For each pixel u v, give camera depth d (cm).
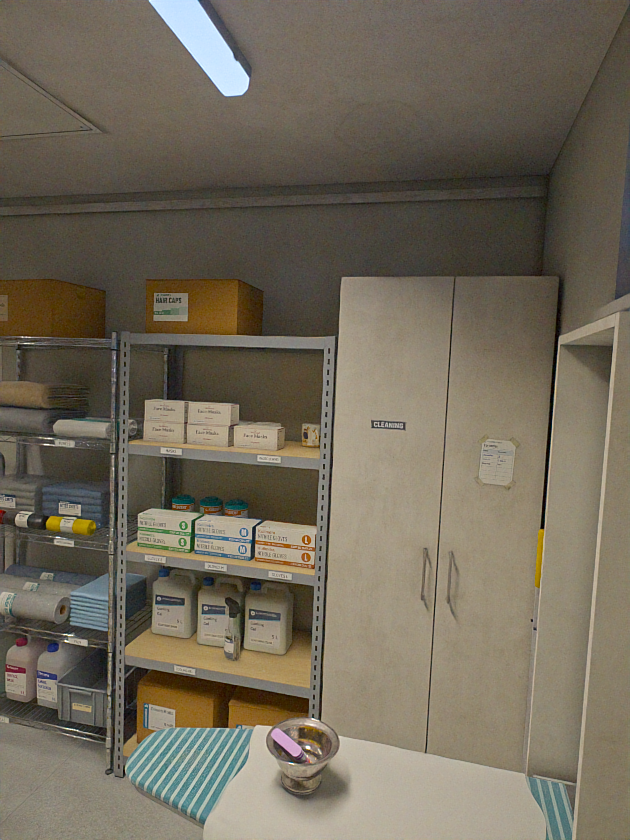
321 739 116.3
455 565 187.3
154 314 222.4
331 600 198.8
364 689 197.9
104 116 184.9
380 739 197.7
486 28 130.7
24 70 158.0
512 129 182.0
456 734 191.0
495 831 102.6
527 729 136.4
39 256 278.1
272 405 253.4
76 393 257.3
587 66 144.5
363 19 129.3
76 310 240.5
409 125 182.2
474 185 226.2
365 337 189.6
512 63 144.5
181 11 117.4
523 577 182.2
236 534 218.4
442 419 185.2
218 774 114.4
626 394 74.2
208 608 236.0
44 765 237.0
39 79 162.7
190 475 265.8
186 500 246.7
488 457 182.1
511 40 134.9
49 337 226.6
